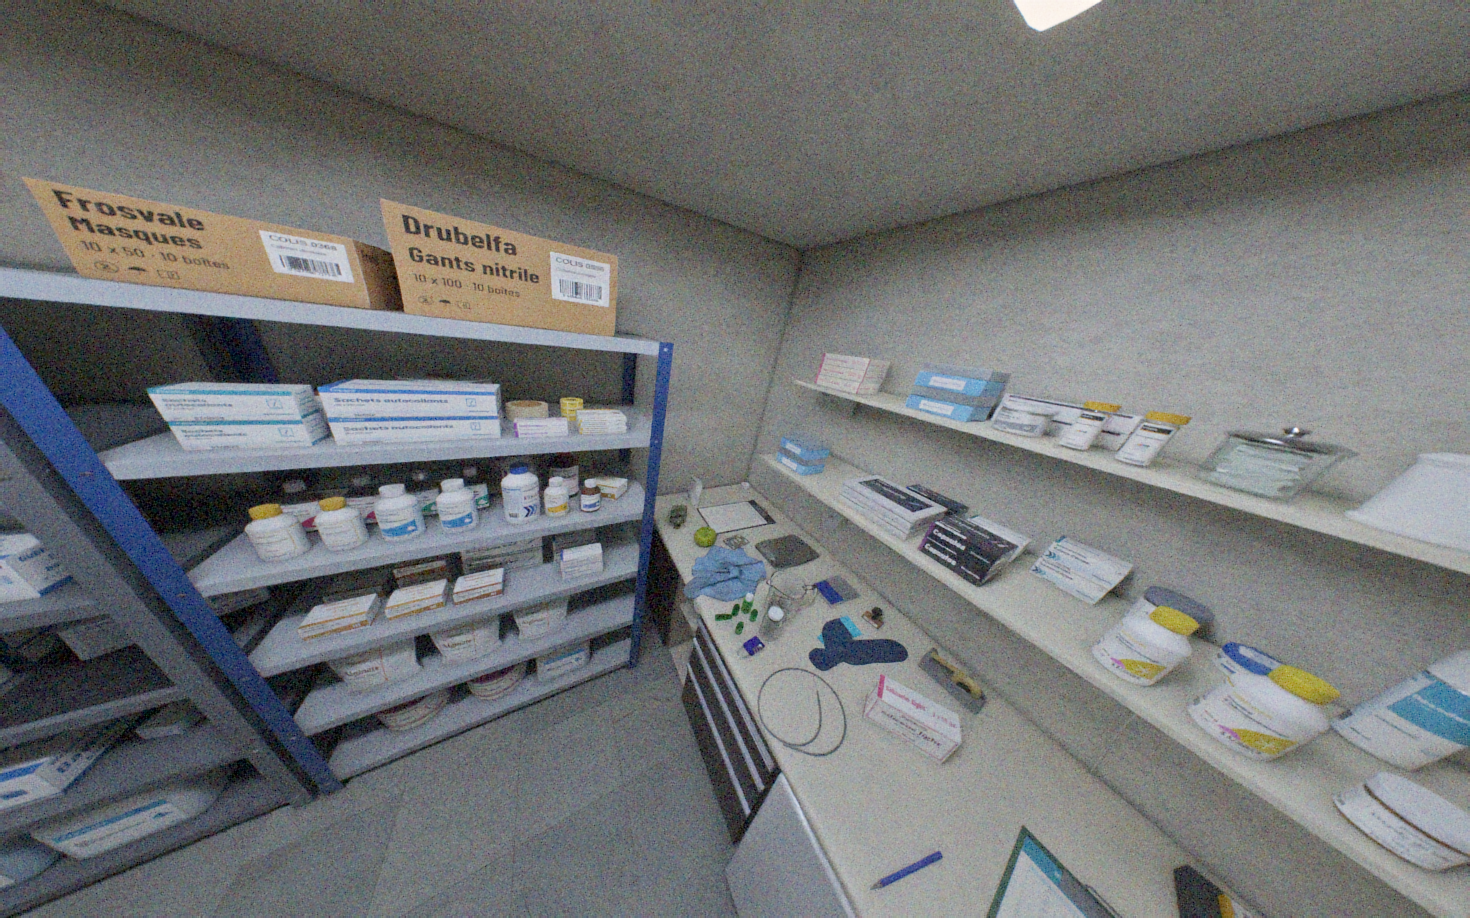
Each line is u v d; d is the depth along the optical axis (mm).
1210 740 395
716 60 490
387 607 855
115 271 453
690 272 1194
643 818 1009
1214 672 495
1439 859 296
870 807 591
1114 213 630
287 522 680
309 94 666
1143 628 450
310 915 783
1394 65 373
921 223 950
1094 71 428
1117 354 634
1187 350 565
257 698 753
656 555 1533
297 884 821
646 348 818
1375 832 318
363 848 887
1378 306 434
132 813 774
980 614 861
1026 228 745
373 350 885
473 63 562
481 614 943
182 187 646
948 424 682
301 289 536
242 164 666
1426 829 298
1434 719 372
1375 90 404
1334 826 328
